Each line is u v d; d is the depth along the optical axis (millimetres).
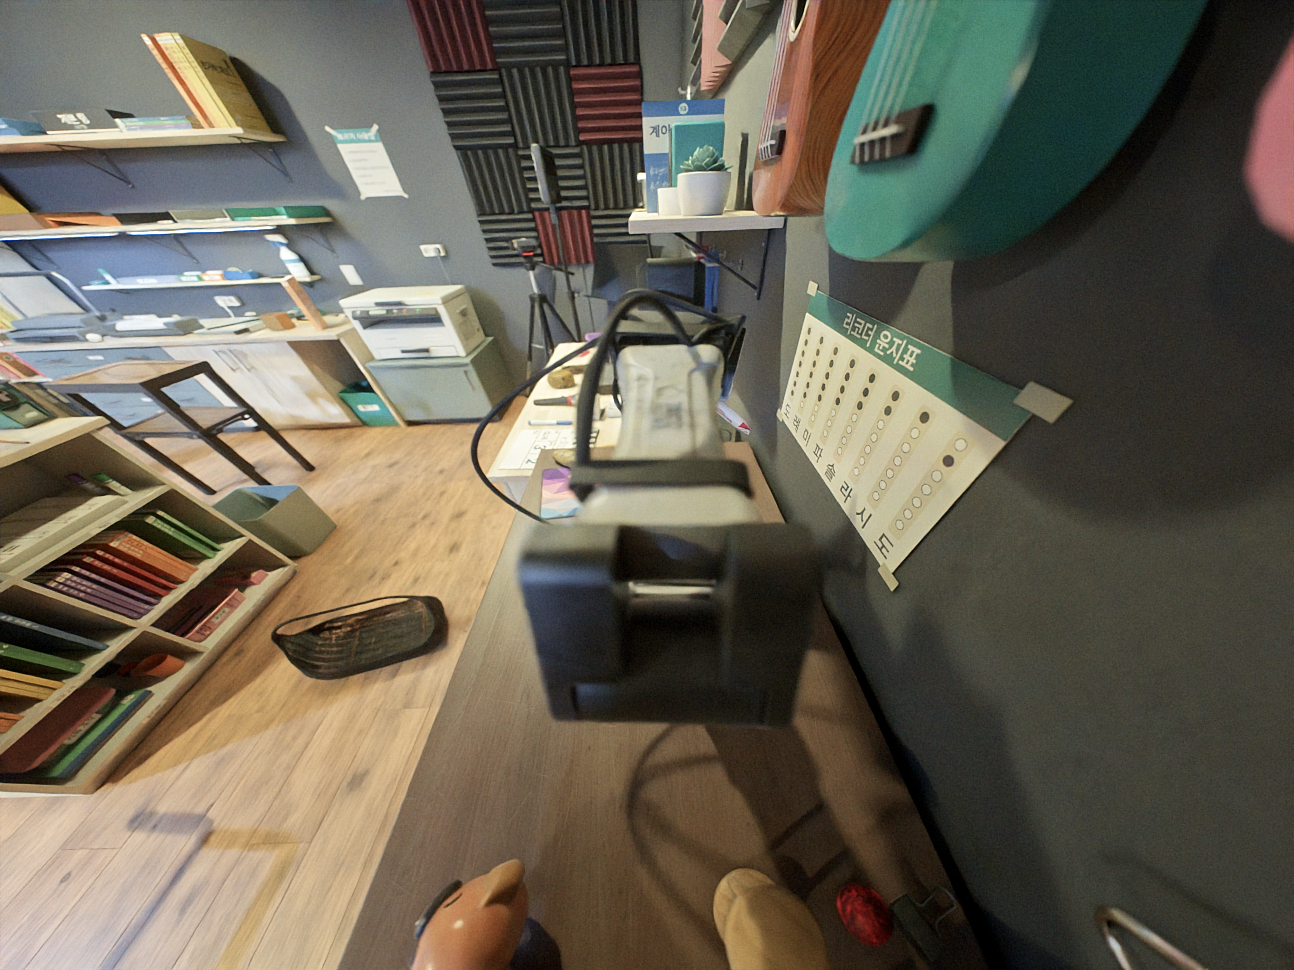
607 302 2553
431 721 1140
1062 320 222
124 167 1982
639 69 1735
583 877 328
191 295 2462
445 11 1613
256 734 1128
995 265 262
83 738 1043
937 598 337
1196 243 167
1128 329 192
